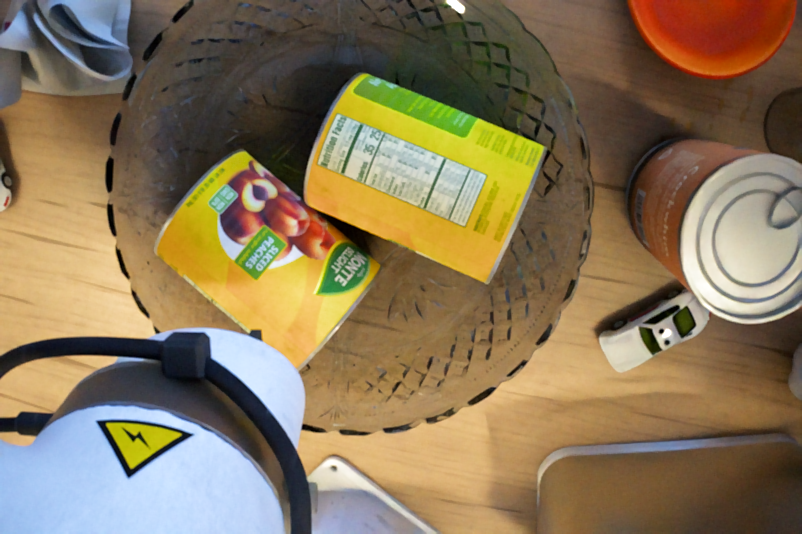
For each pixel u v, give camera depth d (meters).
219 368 0.172
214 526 0.133
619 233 0.384
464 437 0.429
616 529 0.333
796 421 0.403
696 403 0.407
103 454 0.137
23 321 0.445
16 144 0.410
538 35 0.360
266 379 0.210
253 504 0.152
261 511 0.154
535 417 0.421
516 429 0.424
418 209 0.307
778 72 0.349
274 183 0.347
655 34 0.336
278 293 0.328
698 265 0.276
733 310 0.280
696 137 0.361
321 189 0.319
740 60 0.332
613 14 0.352
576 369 0.409
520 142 0.314
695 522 0.329
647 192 0.332
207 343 0.174
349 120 0.306
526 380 0.415
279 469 0.177
